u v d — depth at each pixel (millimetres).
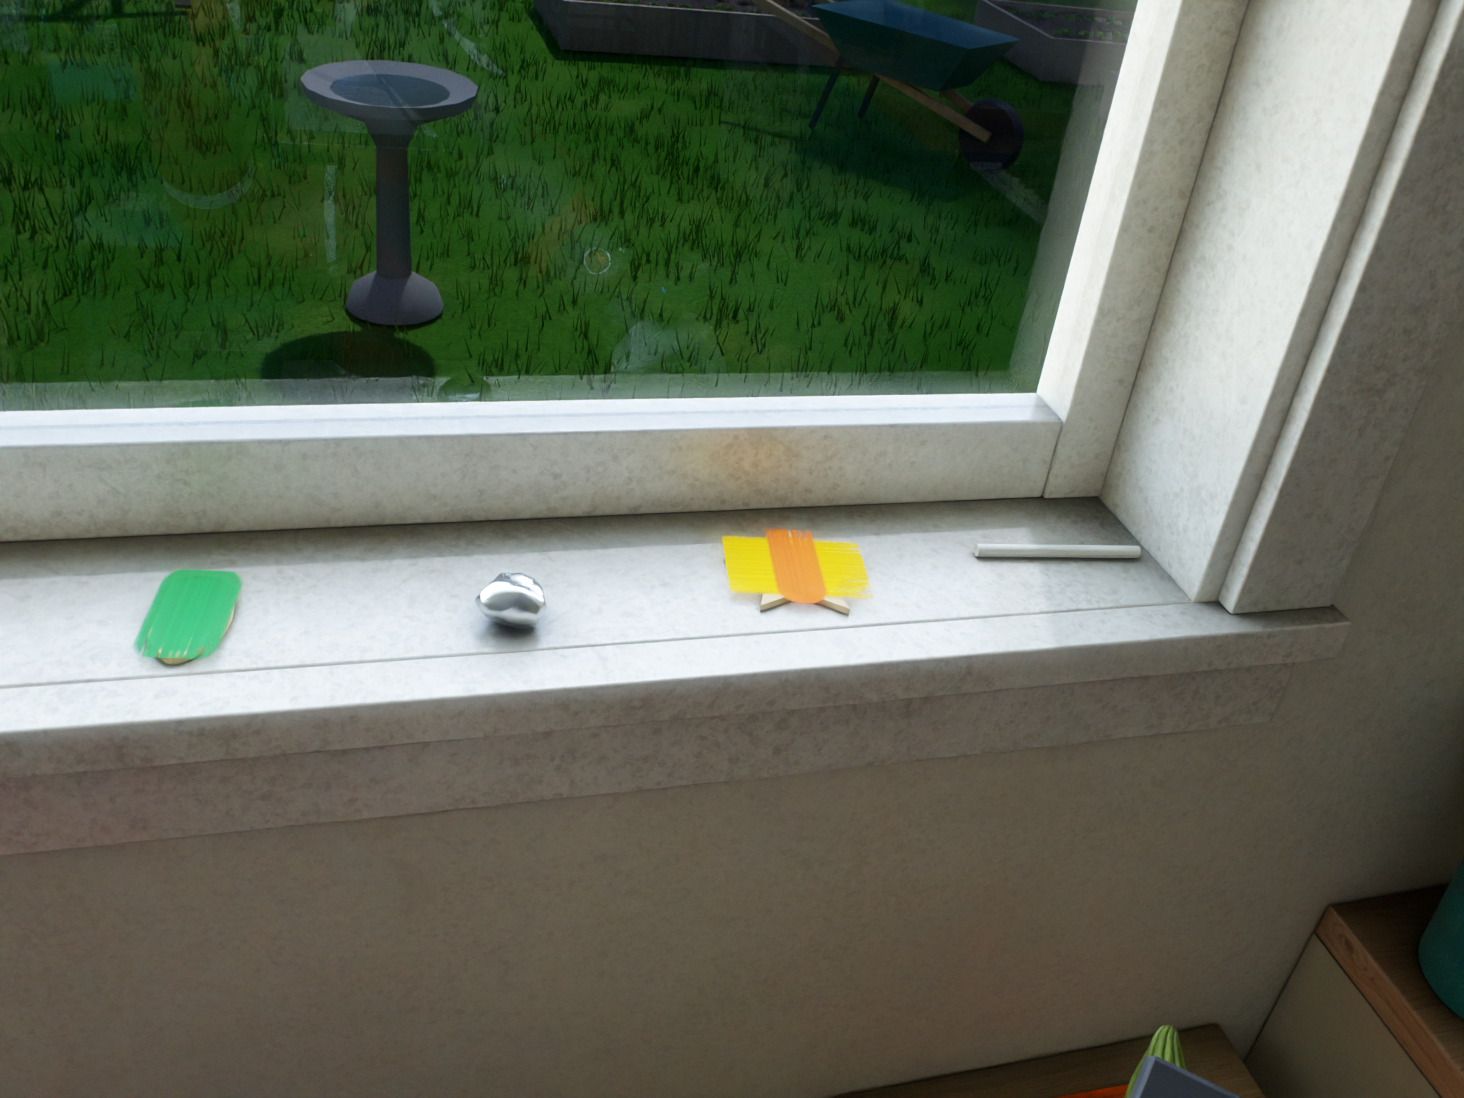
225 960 679
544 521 715
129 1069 704
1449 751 890
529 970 749
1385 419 675
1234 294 686
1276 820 876
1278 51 643
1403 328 644
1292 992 992
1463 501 751
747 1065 861
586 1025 791
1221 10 659
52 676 564
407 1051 759
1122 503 796
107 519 645
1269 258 659
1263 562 709
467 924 714
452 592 651
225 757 570
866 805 751
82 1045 684
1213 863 883
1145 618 712
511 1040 779
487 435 679
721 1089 868
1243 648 721
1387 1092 902
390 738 590
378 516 687
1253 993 997
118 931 648
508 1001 759
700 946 779
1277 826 880
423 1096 786
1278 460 681
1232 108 679
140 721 549
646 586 677
